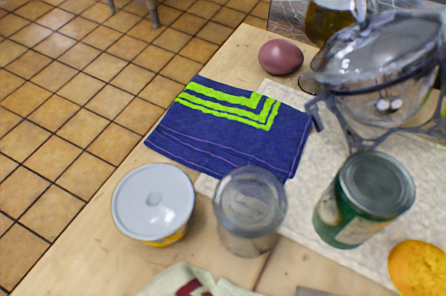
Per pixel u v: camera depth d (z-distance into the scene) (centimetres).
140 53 183.3
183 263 33.3
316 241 36.3
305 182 40.7
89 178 135.4
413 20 29.8
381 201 27.6
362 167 29.6
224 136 42.7
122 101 161.4
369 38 30.4
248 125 44.0
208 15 207.2
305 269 34.9
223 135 42.9
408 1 48.4
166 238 32.8
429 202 39.6
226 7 213.3
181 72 175.1
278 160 41.7
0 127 149.3
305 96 49.5
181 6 212.2
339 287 33.9
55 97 161.4
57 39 188.0
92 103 159.9
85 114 155.6
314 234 36.7
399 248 34.0
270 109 45.8
